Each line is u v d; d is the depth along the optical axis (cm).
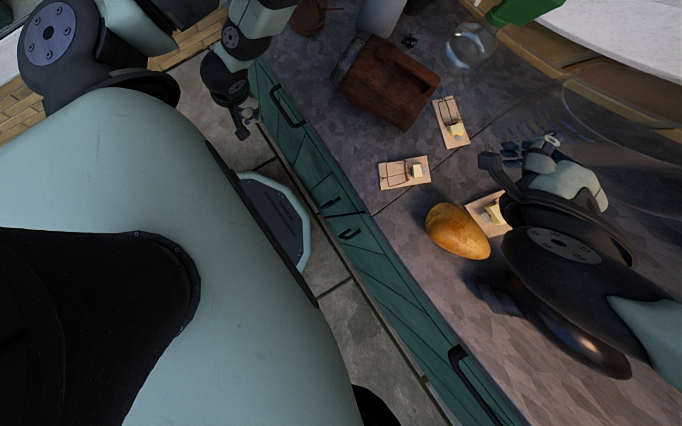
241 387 14.2
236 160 149.5
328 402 14.4
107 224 19.6
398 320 85.8
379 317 107.3
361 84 56.0
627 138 51.8
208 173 22.4
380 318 107.1
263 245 20.0
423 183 54.5
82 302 7.6
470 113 57.7
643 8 47.8
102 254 10.7
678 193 48.7
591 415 41.7
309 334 16.1
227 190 22.3
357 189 57.4
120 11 29.1
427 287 47.2
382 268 72.3
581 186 35.3
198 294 16.5
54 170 21.9
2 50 124.7
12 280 6.1
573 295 27.2
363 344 104.8
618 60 46.9
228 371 14.6
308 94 68.1
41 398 5.2
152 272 12.3
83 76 27.2
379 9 59.2
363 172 58.6
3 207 21.2
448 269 47.7
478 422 70.9
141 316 9.5
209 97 165.7
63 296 6.9
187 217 19.5
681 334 24.8
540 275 28.3
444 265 48.0
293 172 141.6
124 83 27.1
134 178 20.8
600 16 48.6
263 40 47.6
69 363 6.1
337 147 62.0
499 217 47.4
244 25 46.3
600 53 47.7
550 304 28.7
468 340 44.3
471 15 66.7
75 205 20.5
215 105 163.3
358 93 56.9
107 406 6.9
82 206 20.4
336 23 73.7
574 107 54.6
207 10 34.3
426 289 47.1
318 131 64.3
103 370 7.0
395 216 53.2
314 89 68.3
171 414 14.3
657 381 42.5
